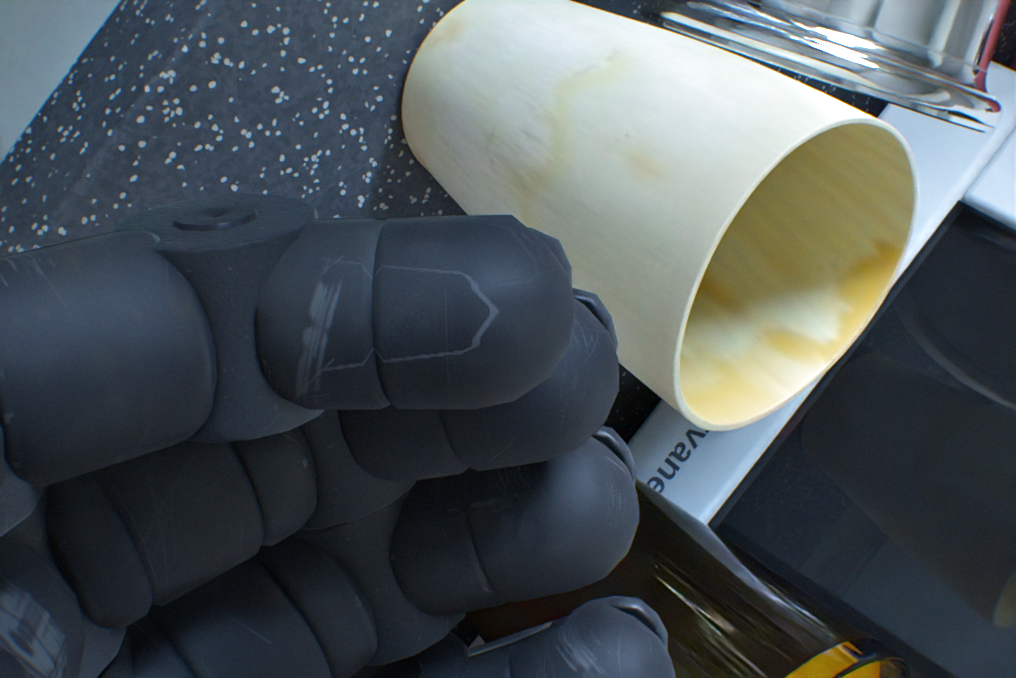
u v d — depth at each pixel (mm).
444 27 322
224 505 125
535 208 287
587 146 275
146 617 141
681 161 258
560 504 144
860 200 303
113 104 294
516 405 128
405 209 355
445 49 318
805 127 251
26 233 294
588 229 273
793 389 301
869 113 472
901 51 306
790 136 250
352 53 317
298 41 306
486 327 104
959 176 423
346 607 146
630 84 275
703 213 252
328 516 136
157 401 102
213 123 303
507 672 154
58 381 96
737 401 298
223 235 106
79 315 97
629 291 267
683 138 260
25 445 96
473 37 314
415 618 153
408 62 329
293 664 143
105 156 290
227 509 125
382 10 316
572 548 145
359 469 135
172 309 101
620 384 464
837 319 308
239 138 310
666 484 443
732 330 317
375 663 155
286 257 106
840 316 307
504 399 109
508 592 149
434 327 104
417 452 132
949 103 307
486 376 106
